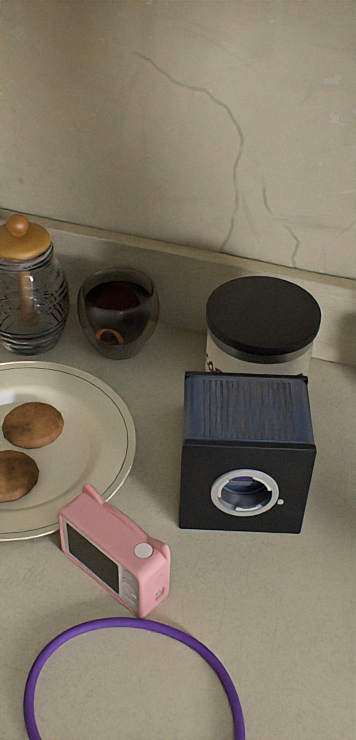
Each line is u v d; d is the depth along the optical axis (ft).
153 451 2.679
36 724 2.010
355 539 2.441
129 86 2.661
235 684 2.098
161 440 2.716
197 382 2.392
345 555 2.398
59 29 2.612
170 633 2.176
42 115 2.828
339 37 2.365
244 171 2.725
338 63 2.411
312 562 2.378
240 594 2.293
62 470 2.588
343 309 2.864
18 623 2.210
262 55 2.465
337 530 2.464
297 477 2.282
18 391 2.810
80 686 2.084
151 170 2.832
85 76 2.686
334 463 2.661
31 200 3.071
